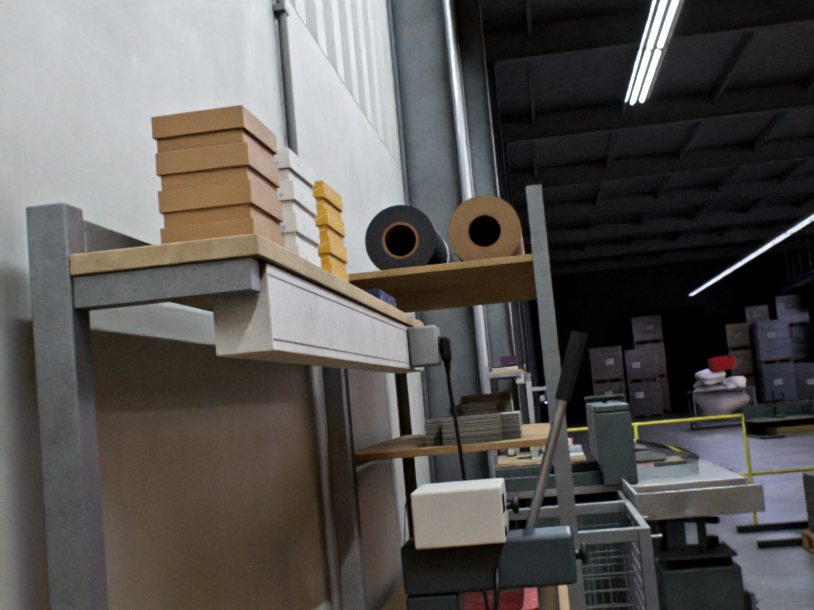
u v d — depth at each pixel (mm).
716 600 4481
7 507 940
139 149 1358
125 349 1244
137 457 1247
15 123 1030
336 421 2184
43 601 987
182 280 947
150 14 1453
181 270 948
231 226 1077
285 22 2229
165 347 1378
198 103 1631
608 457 5397
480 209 2435
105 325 1194
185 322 1466
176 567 1335
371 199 3360
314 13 2721
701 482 5230
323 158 2616
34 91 1078
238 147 1084
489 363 9500
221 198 1082
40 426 948
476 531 1470
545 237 2260
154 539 1273
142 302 960
